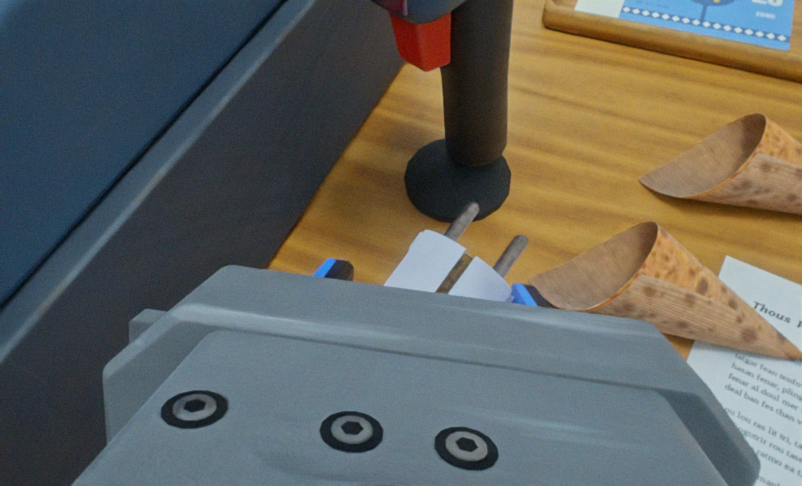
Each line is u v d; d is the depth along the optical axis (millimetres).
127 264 187
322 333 92
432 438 71
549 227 284
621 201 290
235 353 85
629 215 285
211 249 229
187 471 60
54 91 152
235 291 102
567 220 286
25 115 147
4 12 134
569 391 86
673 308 226
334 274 157
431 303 107
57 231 168
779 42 338
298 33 235
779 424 223
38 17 141
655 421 80
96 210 180
